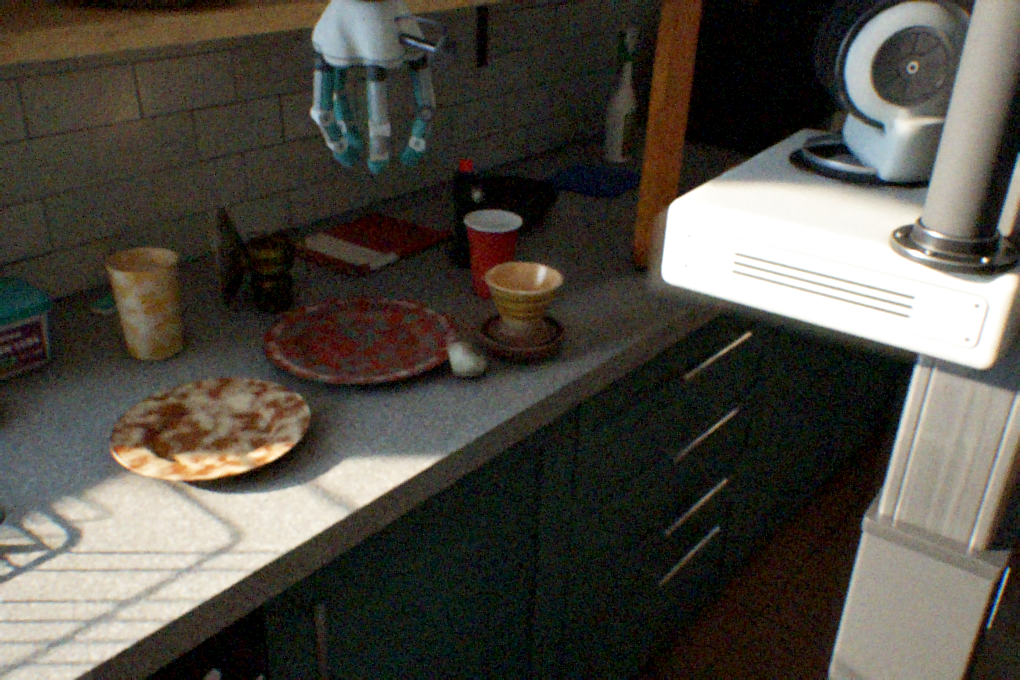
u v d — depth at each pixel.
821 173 0.898
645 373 1.387
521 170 1.879
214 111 1.378
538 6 1.847
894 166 0.852
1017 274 0.695
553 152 1.998
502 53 1.811
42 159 1.214
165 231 1.380
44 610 0.776
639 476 1.468
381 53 0.869
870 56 0.823
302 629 0.961
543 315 1.171
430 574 1.121
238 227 1.474
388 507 0.938
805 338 1.874
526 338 1.170
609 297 1.354
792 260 0.772
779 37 1.900
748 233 0.786
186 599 0.791
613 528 1.455
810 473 2.185
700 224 0.808
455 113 1.763
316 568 0.885
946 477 0.859
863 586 0.933
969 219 0.692
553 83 1.960
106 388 1.086
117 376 1.110
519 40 1.836
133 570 0.820
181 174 1.370
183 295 1.311
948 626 0.897
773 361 1.756
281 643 0.943
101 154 1.271
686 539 1.707
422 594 1.122
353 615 1.032
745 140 2.021
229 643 0.863
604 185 1.794
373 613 1.059
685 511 1.563
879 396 2.452
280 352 1.138
